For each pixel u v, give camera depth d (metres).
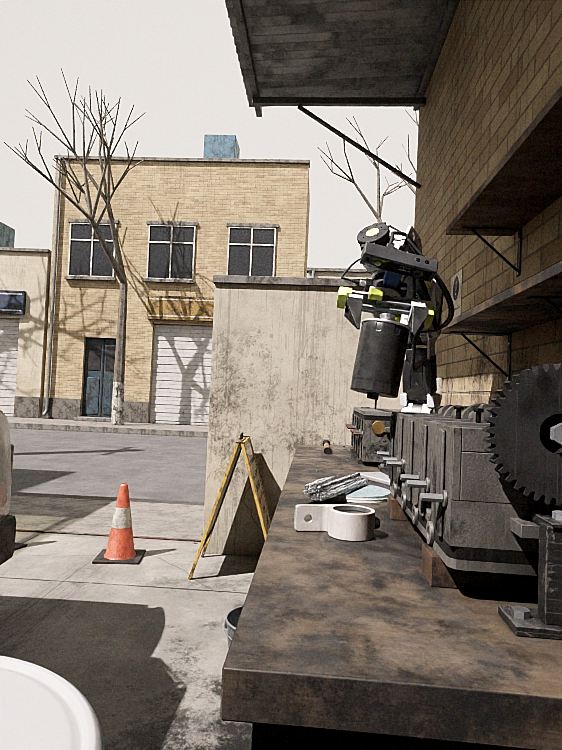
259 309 3.664
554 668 0.401
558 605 0.457
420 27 3.090
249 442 3.489
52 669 2.113
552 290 1.090
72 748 0.527
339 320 3.625
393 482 0.858
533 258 1.652
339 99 3.603
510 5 1.989
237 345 3.666
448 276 2.725
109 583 3.025
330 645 0.418
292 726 0.376
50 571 3.181
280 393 3.636
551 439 0.484
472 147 2.394
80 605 2.716
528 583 0.549
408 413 0.895
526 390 0.489
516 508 0.514
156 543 3.816
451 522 0.517
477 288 2.218
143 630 2.468
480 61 2.339
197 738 1.737
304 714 0.374
